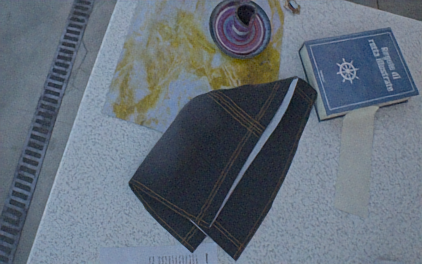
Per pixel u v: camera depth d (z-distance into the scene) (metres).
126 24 0.637
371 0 1.532
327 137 0.527
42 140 1.275
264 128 0.528
